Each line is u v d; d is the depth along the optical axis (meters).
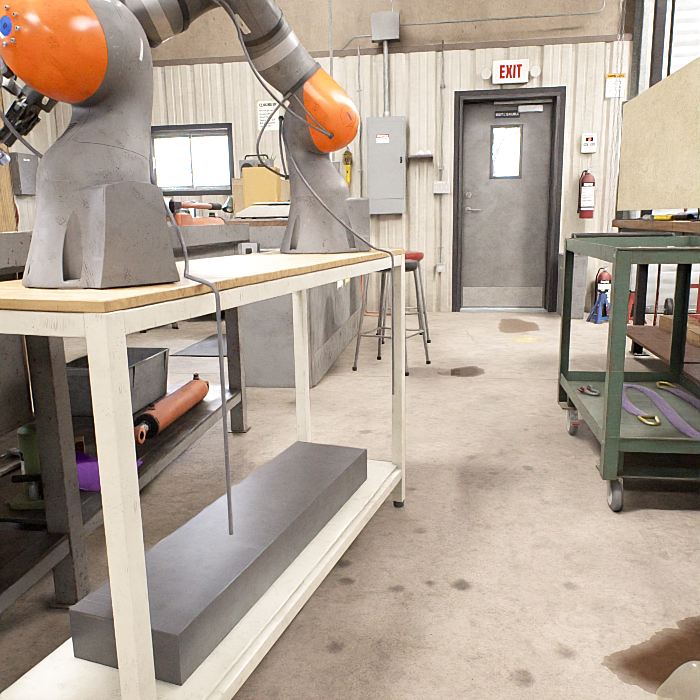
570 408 2.847
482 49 6.145
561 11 6.090
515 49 6.104
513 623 1.564
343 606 1.646
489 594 1.686
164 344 5.197
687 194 2.976
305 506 1.633
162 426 2.335
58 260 0.977
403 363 2.115
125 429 0.875
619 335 1.994
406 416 3.203
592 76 6.055
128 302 0.867
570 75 6.097
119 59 0.981
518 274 6.695
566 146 6.217
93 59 0.946
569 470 2.491
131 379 2.564
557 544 1.934
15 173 6.186
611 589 1.698
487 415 3.195
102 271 0.948
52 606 1.659
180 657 1.146
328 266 1.494
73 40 0.918
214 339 5.323
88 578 1.708
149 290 0.937
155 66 6.612
